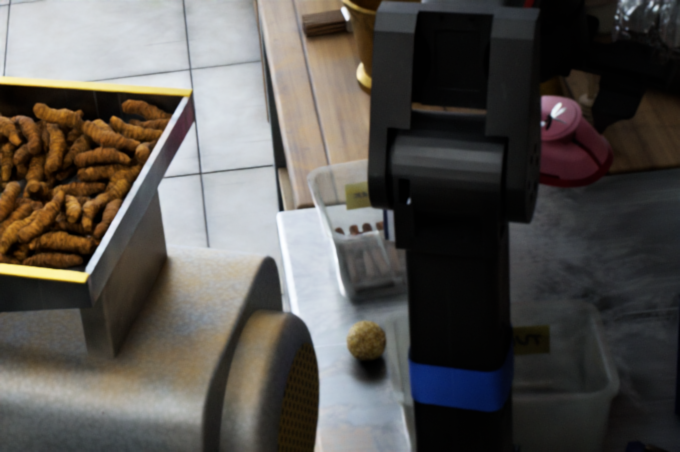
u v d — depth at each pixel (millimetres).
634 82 1238
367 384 1390
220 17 3826
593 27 1254
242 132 3413
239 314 995
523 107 920
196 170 3322
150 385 959
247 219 3162
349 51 1839
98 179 995
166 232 3162
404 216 961
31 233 937
